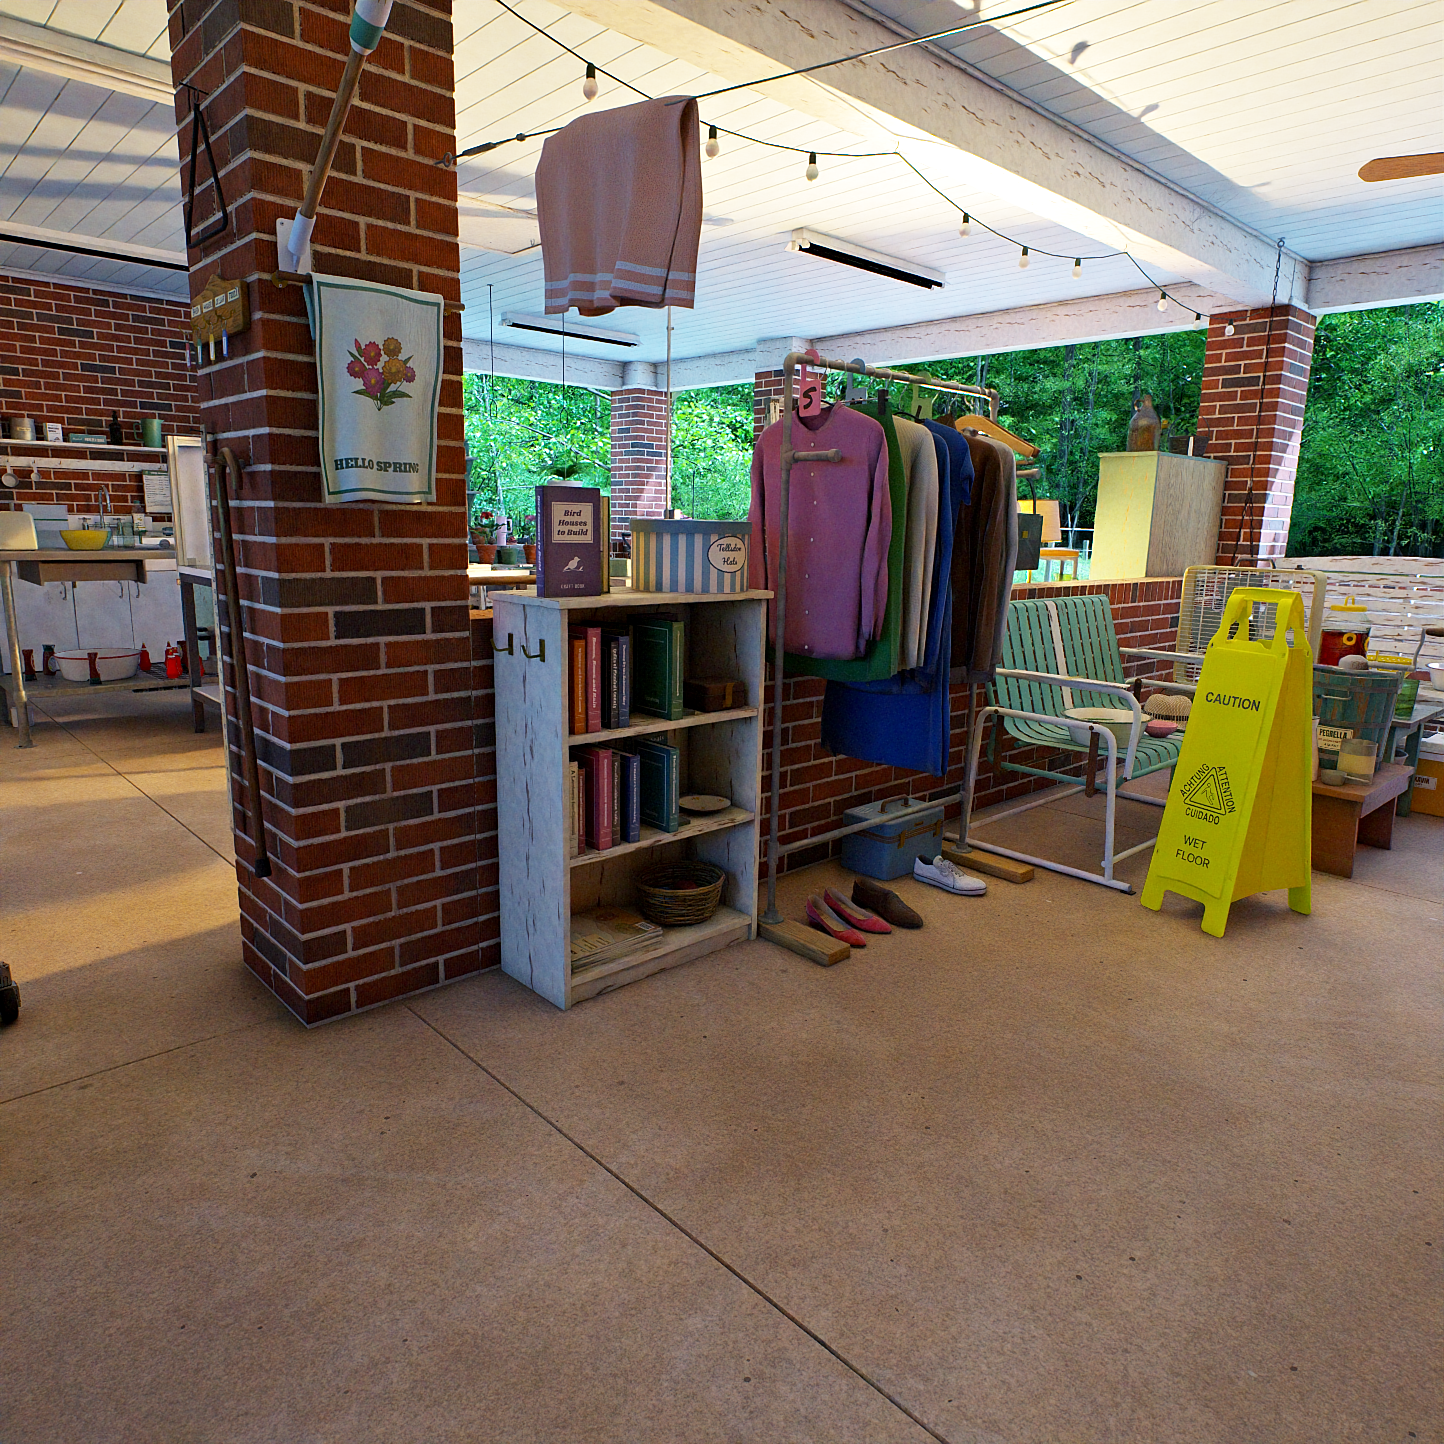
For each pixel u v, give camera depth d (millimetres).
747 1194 1667
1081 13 2818
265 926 2292
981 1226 1604
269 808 2171
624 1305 1426
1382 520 36575
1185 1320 1423
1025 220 4733
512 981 2408
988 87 3252
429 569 2181
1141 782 4447
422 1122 1843
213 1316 1389
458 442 2182
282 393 1919
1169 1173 1747
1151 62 3103
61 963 2446
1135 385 44523
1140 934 2777
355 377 1941
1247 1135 1863
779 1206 1640
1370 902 3060
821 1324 1401
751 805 2609
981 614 2788
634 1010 2280
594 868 2611
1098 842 3582
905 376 2728
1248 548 5555
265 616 2041
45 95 3554
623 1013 2266
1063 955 2628
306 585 2005
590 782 2265
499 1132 1818
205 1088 1934
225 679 2287
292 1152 1748
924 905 2951
